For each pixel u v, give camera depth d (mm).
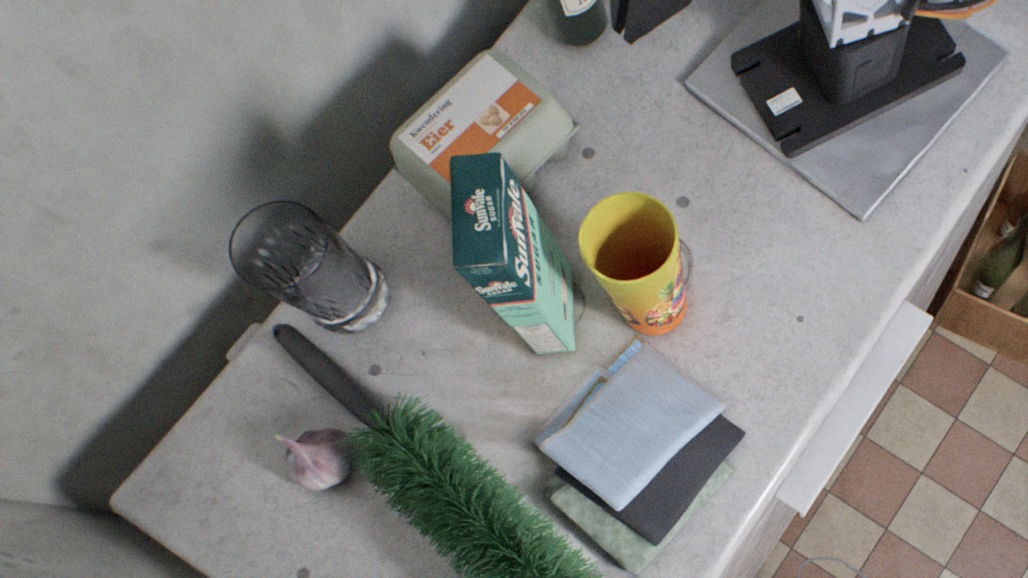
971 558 1459
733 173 685
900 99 677
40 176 556
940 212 675
